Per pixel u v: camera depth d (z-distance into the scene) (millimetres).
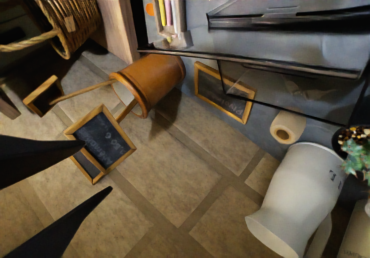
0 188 93
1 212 409
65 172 460
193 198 438
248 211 425
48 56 664
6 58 577
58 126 520
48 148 88
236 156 489
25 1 480
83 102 562
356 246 296
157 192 444
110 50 625
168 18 364
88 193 438
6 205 416
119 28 489
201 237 399
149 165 475
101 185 448
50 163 103
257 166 480
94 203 93
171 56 440
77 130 298
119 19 459
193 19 347
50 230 69
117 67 637
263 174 469
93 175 445
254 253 383
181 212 423
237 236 399
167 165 476
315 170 305
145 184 452
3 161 71
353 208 383
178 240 396
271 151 455
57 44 552
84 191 440
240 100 402
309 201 285
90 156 321
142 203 433
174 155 488
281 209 293
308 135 343
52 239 68
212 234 402
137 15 499
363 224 311
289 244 259
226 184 458
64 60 653
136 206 429
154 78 415
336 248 389
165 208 427
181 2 321
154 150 494
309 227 277
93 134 316
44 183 445
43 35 400
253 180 462
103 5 463
